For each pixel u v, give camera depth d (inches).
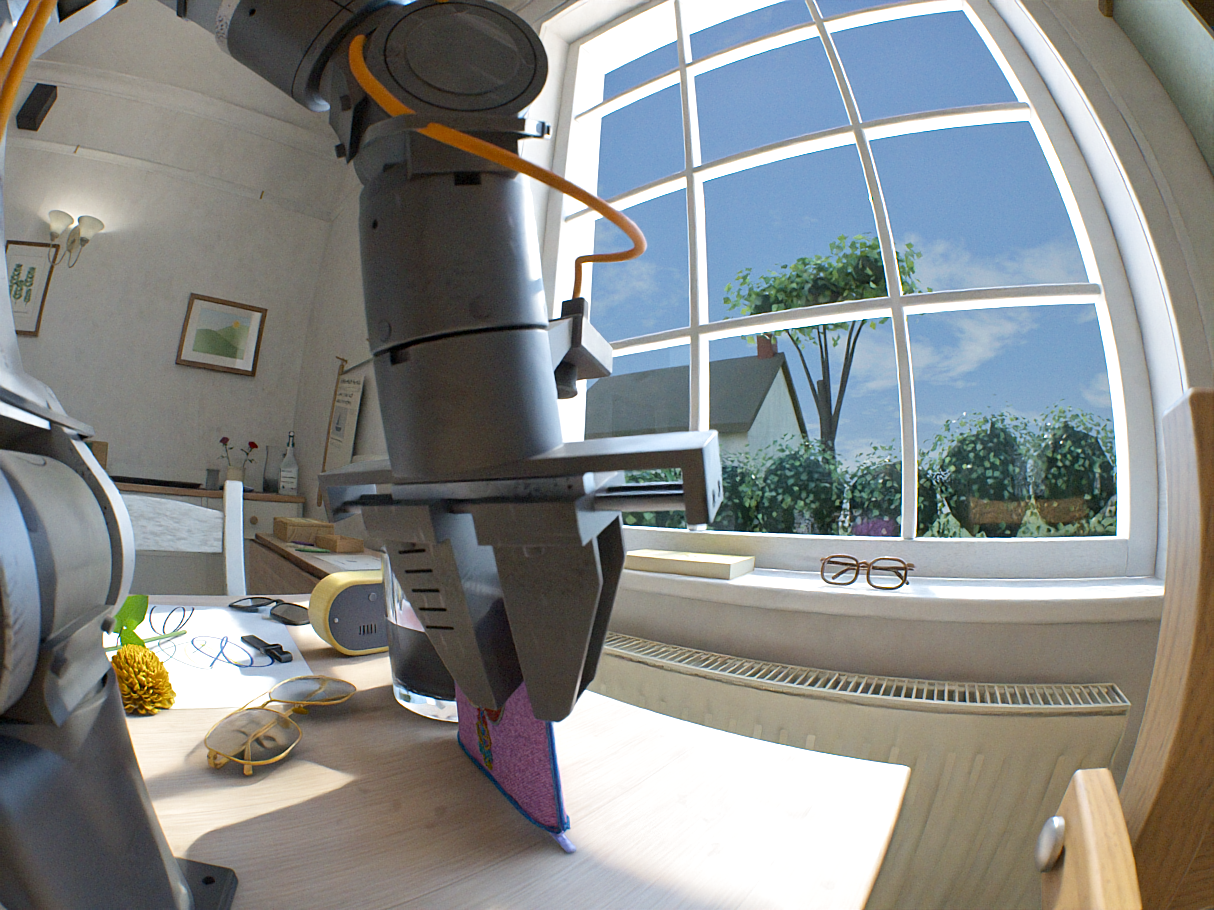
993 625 17.22
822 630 22.73
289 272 78.50
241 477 67.47
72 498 2.90
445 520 5.96
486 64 4.28
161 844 2.67
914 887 13.15
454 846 6.08
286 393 79.93
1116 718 9.57
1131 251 13.84
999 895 10.40
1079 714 10.92
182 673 9.68
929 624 19.30
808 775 8.55
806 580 24.61
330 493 6.81
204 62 44.58
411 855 5.61
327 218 83.33
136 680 6.89
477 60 4.22
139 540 17.83
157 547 18.68
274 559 40.51
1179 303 10.51
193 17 3.10
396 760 8.63
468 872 5.47
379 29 3.59
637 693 23.94
